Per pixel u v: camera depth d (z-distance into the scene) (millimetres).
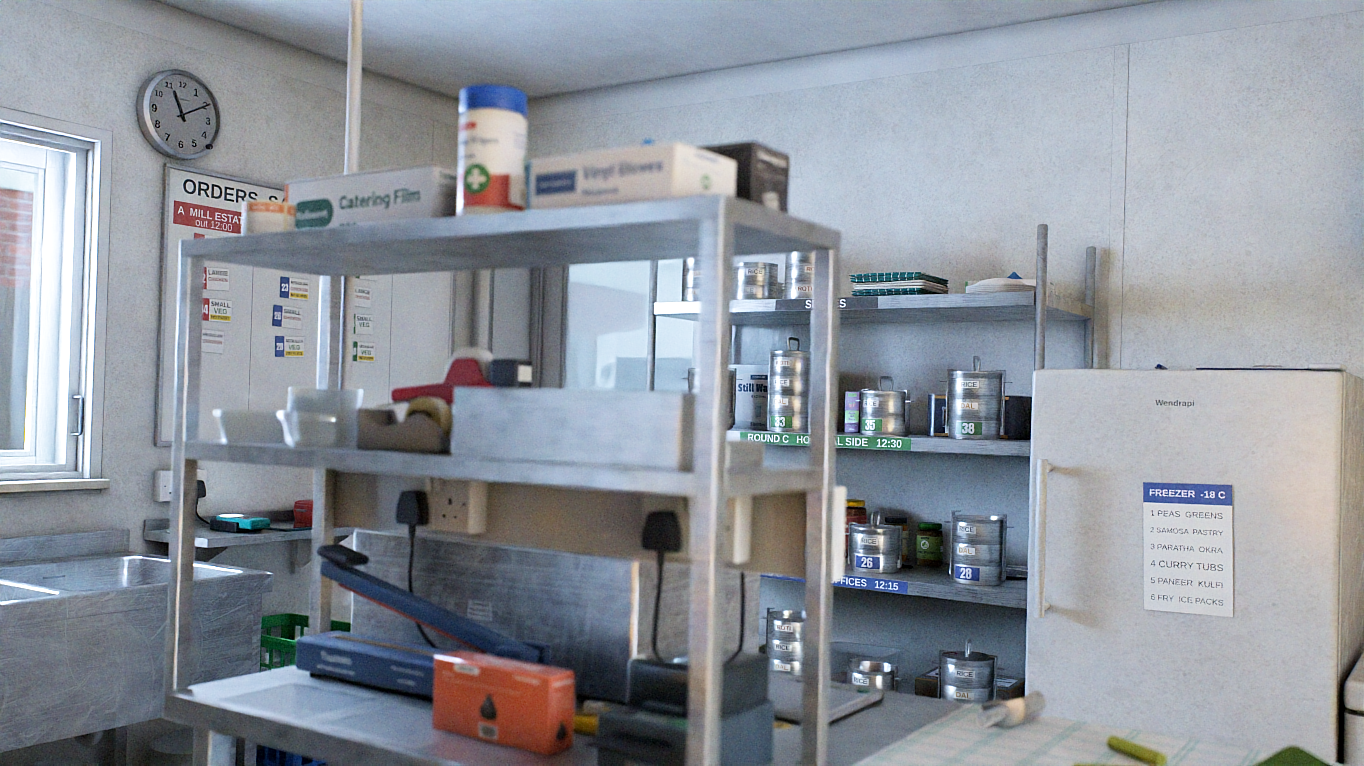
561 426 1386
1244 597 2449
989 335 3438
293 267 1862
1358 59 2956
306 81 3888
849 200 3689
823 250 1476
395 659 1759
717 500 1259
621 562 1716
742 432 3332
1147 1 3213
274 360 3786
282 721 1614
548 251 1575
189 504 1758
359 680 1799
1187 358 3148
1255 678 2434
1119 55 3262
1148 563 2548
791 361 3331
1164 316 3182
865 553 3188
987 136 3457
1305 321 3002
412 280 4265
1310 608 2384
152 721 3476
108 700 2689
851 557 3231
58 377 3400
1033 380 2695
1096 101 3293
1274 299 3041
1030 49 3398
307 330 3890
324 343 1968
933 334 3529
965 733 1641
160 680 2792
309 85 3896
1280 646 2411
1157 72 3209
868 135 3661
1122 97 3254
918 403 3549
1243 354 3076
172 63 3494
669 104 4067
